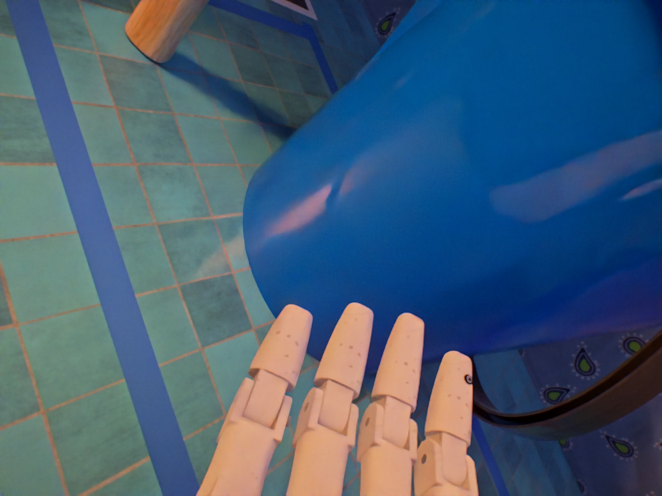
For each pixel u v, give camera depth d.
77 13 0.278
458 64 0.187
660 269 0.168
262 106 0.382
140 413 0.215
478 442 0.427
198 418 0.236
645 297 0.182
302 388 0.295
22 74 0.237
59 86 0.250
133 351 0.224
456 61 0.188
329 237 0.246
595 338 0.522
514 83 0.169
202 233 0.284
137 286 0.239
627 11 0.142
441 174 0.194
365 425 0.129
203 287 0.269
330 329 0.278
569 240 0.175
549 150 0.164
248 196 0.318
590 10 0.149
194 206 0.288
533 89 0.164
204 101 0.332
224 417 0.247
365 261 0.235
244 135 0.350
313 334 0.290
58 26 0.265
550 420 0.195
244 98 0.368
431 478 0.119
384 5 0.629
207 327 0.261
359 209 0.229
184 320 0.251
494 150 0.177
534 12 0.164
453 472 0.123
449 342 0.251
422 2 0.225
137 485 0.202
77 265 0.220
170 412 0.226
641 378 0.160
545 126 0.163
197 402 0.239
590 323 0.208
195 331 0.254
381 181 0.217
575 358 0.539
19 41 0.243
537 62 0.162
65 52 0.261
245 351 0.273
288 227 0.270
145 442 0.212
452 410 0.134
